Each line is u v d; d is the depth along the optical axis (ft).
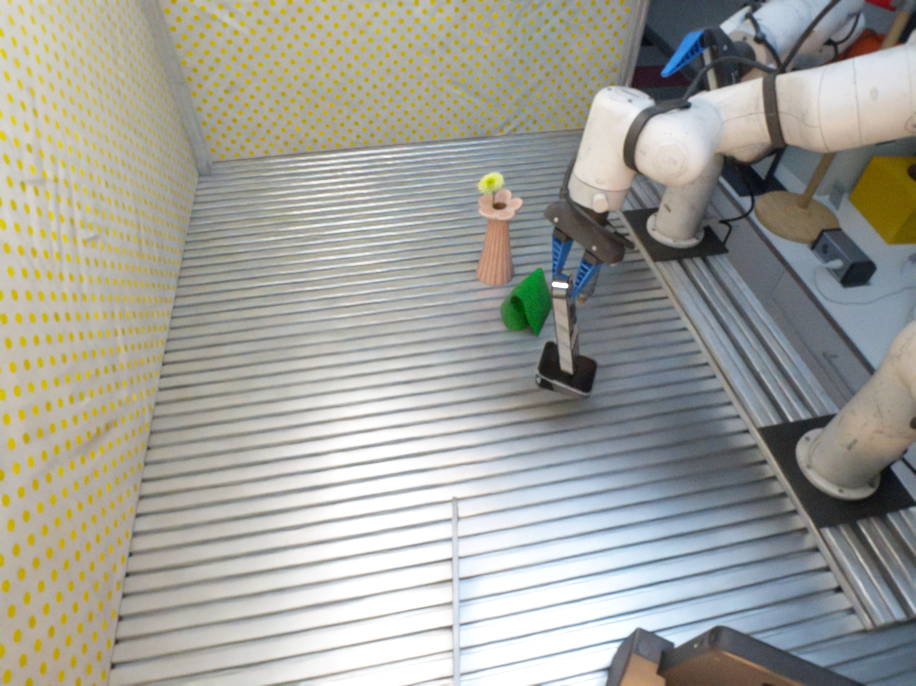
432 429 3.216
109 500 2.614
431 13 4.424
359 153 5.118
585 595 2.631
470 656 2.455
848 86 1.687
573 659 2.452
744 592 2.645
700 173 2.010
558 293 2.650
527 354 3.587
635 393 3.400
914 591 2.536
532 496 2.956
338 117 4.917
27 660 1.878
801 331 6.632
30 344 2.169
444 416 3.277
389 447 3.136
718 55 2.448
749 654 1.589
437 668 2.422
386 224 4.432
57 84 2.613
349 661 2.434
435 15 4.441
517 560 2.736
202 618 2.535
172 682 2.396
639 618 2.565
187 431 3.180
